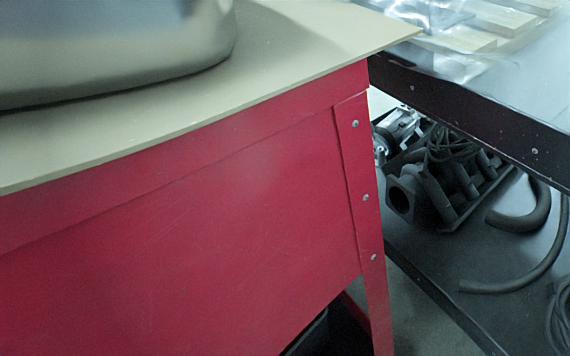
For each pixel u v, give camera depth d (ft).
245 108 1.006
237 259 1.266
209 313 1.281
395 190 3.540
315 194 1.434
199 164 1.012
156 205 1.002
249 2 1.713
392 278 3.856
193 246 1.127
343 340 2.892
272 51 1.278
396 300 3.670
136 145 0.854
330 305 3.095
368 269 1.961
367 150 1.561
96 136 0.879
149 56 0.986
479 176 4.076
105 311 1.057
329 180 1.466
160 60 1.005
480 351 3.336
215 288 1.252
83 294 1.006
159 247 1.060
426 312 3.582
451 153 3.493
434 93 1.864
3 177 0.796
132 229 0.994
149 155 0.921
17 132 0.899
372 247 1.906
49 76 0.915
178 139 0.948
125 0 0.907
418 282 3.121
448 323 3.507
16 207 0.843
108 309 1.059
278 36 1.391
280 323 1.581
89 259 0.973
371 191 1.704
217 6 1.061
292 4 1.714
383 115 4.900
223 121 1.013
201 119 0.931
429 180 3.352
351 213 1.668
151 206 0.996
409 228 3.467
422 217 3.578
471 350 3.338
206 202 1.094
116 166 0.891
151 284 1.096
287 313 1.590
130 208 0.968
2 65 0.881
